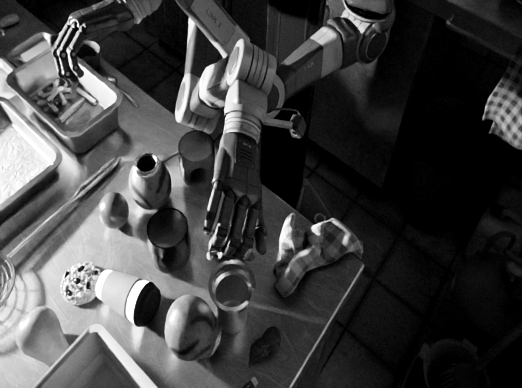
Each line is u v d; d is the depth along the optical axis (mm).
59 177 996
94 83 1098
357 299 1930
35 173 991
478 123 1989
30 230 917
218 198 661
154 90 2563
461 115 2037
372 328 1862
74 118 1093
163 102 2514
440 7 1537
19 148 1027
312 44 1069
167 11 2543
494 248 1928
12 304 829
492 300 1516
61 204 957
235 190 660
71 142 1006
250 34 2189
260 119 722
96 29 790
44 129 1072
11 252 863
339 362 1774
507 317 1485
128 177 1010
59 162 966
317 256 886
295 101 1499
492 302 1515
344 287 896
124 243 916
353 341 1825
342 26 1070
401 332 1861
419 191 2029
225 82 788
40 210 945
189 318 741
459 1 1510
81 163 1023
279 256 925
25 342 735
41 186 968
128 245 914
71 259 888
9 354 779
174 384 771
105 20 796
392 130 1918
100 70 1202
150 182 903
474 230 1998
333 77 1987
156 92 2555
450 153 1808
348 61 1097
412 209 2114
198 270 894
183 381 775
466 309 1561
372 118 1956
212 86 851
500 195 2033
